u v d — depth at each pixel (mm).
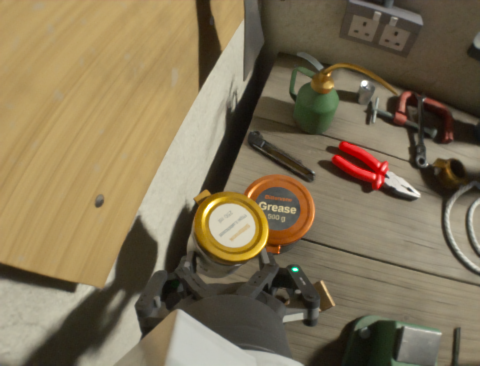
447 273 415
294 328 391
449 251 432
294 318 191
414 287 409
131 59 170
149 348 77
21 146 108
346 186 492
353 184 494
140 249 346
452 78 526
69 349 225
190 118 389
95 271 196
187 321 83
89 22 123
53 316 197
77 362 242
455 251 427
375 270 425
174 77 236
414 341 298
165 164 354
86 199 168
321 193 487
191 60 256
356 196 483
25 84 100
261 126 550
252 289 197
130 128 196
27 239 123
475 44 424
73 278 169
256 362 89
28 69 99
